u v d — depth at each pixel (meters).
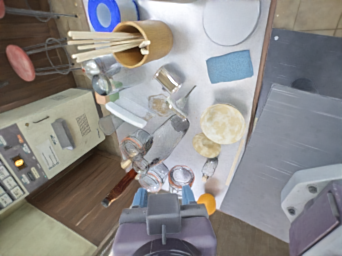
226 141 0.497
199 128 0.581
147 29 0.391
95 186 2.115
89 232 1.644
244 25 0.369
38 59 1.820
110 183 2.143
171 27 0.468
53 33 1.890
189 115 0.575
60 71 1.714
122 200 1.927
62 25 1.869
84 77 2.104
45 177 1.721
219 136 0.514
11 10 1.337
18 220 1.793
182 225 0.175
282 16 1.058
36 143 1.595
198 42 0.456
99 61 0.545
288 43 1.095
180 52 0.489
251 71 0.428
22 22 1.658
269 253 1.445
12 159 1.453
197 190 0.732
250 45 0.408
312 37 1.034
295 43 1.080
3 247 1.582
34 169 1.619
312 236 0.372
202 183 0.699
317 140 0.411
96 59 0.539
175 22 0.457
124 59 0.436
